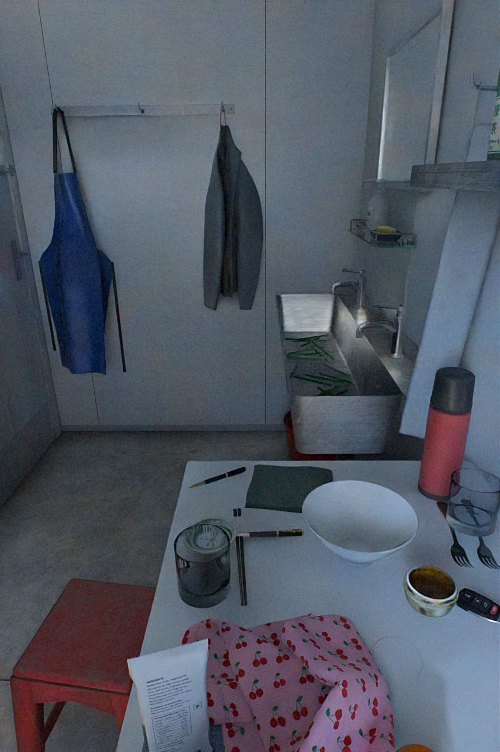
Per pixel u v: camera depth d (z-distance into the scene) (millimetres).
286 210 2345
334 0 2029
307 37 2079
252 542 878
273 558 841
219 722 574
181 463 2491
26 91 2172
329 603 752
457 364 1134
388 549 807
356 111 2182
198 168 2281
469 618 723
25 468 2381
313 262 2437
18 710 1000
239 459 2520
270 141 2233
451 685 629
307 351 2172
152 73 2138
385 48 1875
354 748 542
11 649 1518
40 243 2422
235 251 2318
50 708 1348
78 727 1301
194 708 491
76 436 2762
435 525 915
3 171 2156
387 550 735
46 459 2540
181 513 956
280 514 950
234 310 2536
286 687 605
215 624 680
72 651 1005
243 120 2202
